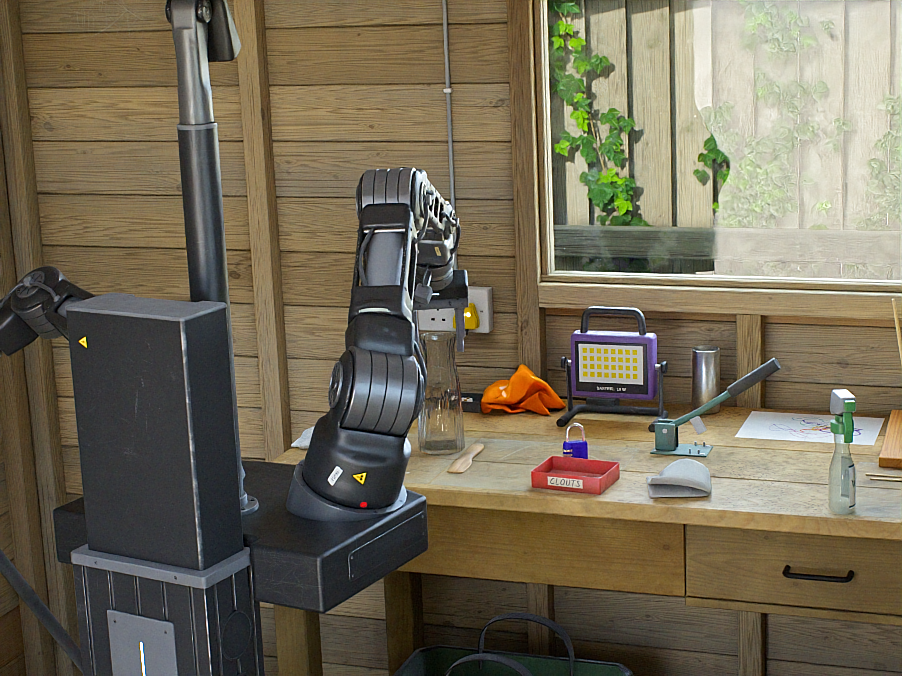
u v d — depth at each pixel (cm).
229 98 350.7
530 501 279.5
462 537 287.9
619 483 283.8
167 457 220.9
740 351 322.2
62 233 371.1
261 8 342.5
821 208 392.7
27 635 387.3
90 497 229.4
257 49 341.5
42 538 391.4
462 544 288.2
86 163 365.2
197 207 229.2
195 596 221.6
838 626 332.7
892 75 383.0
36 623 385.7
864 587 266.5
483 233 338.8
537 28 323.7
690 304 323.4
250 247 356.7
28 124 366.7
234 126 351.7
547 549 283.2
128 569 226.3
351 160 344.7
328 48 341.0
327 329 355.0
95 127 362.6
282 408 358.5
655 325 331.3
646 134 404.1
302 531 230.8
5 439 377.2
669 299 324.6
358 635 369.0
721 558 273.2
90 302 225.7
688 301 323.4
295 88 345.3
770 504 270.7
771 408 327.4
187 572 221.9
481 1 328.4
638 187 407.9
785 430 308.6
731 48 392.9
